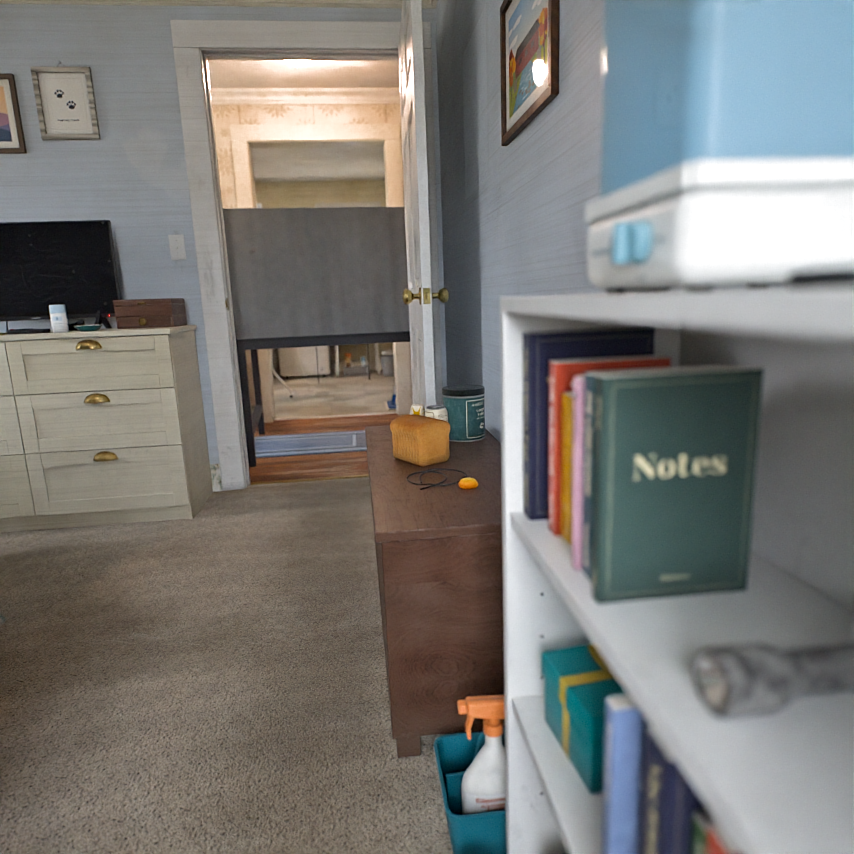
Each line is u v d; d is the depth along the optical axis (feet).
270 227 10.920
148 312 8.906
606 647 1.658
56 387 8.361
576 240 4.074
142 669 5.306
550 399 2.328
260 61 12.779
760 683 1.290
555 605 2.799
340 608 6.229
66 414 8.472
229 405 10.078
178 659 5.436
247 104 14.605
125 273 9.528
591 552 1.975
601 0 3.467
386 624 3.936
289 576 7.004
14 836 3.660
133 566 7.439
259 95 14.526
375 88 14.637
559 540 2.345
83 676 5.237
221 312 9.767
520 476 2.652
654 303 1.237
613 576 1.838
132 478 8.753
